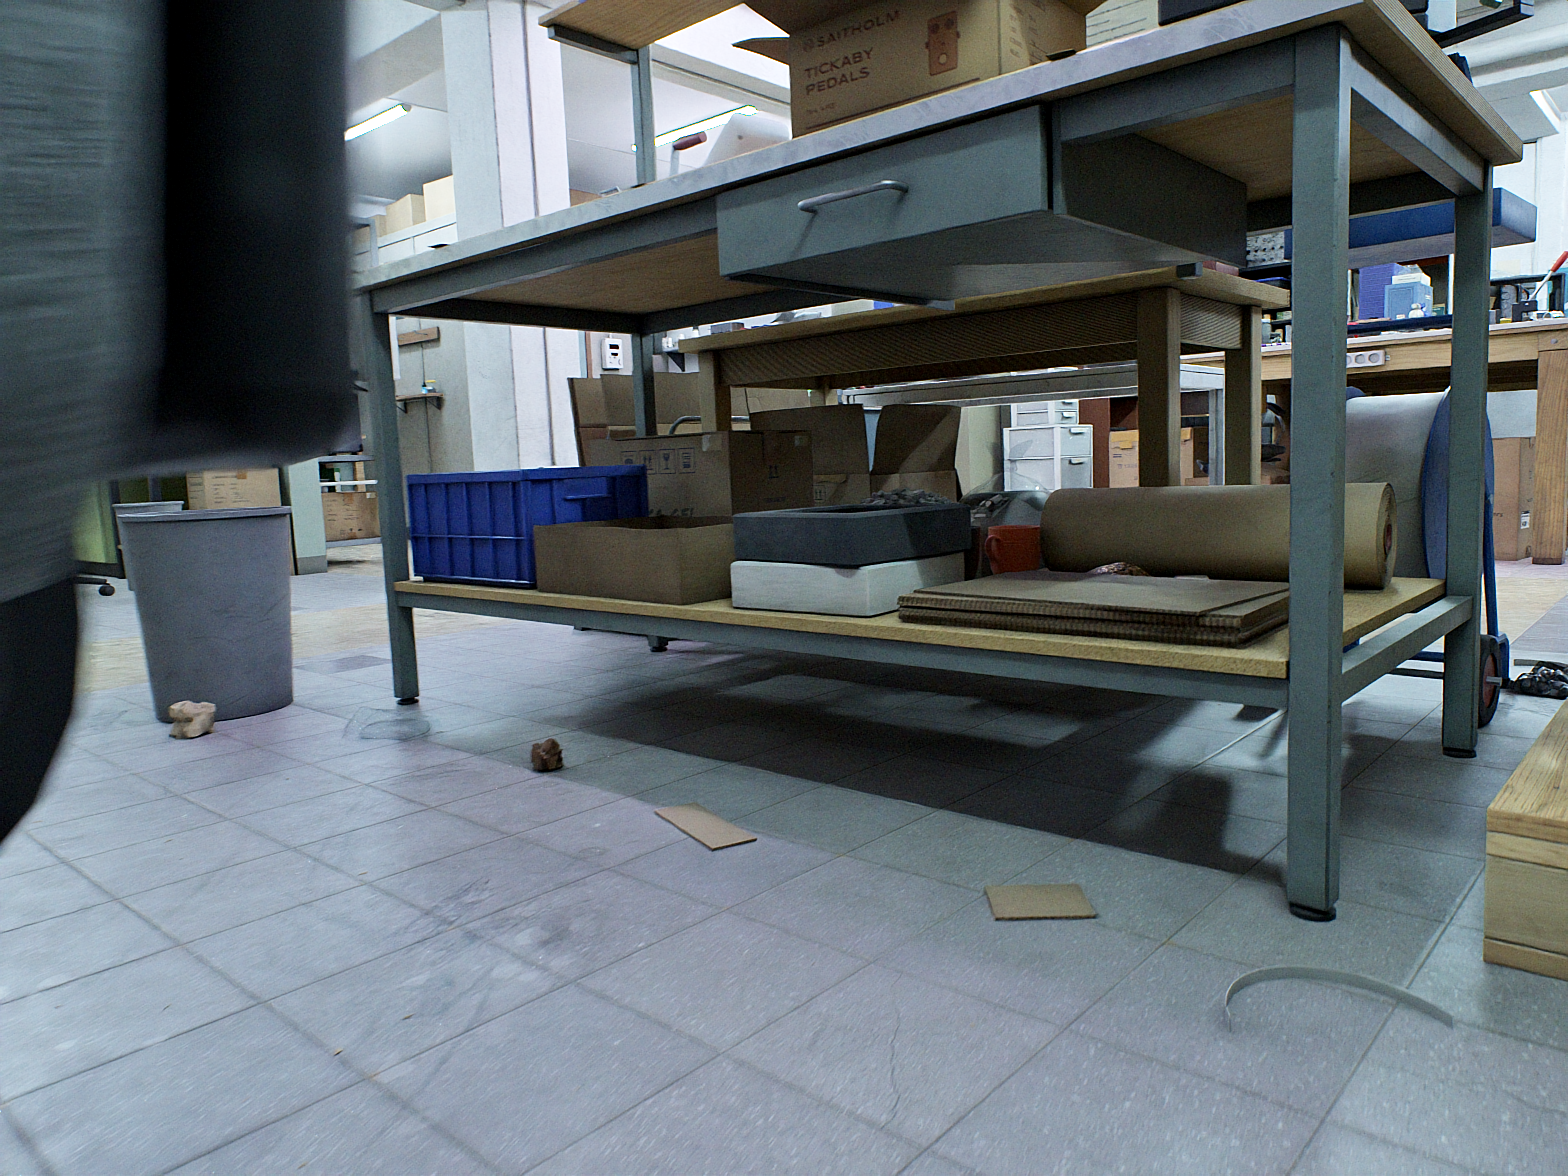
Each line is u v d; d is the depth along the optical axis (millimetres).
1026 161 1172
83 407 89
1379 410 1896
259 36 112
